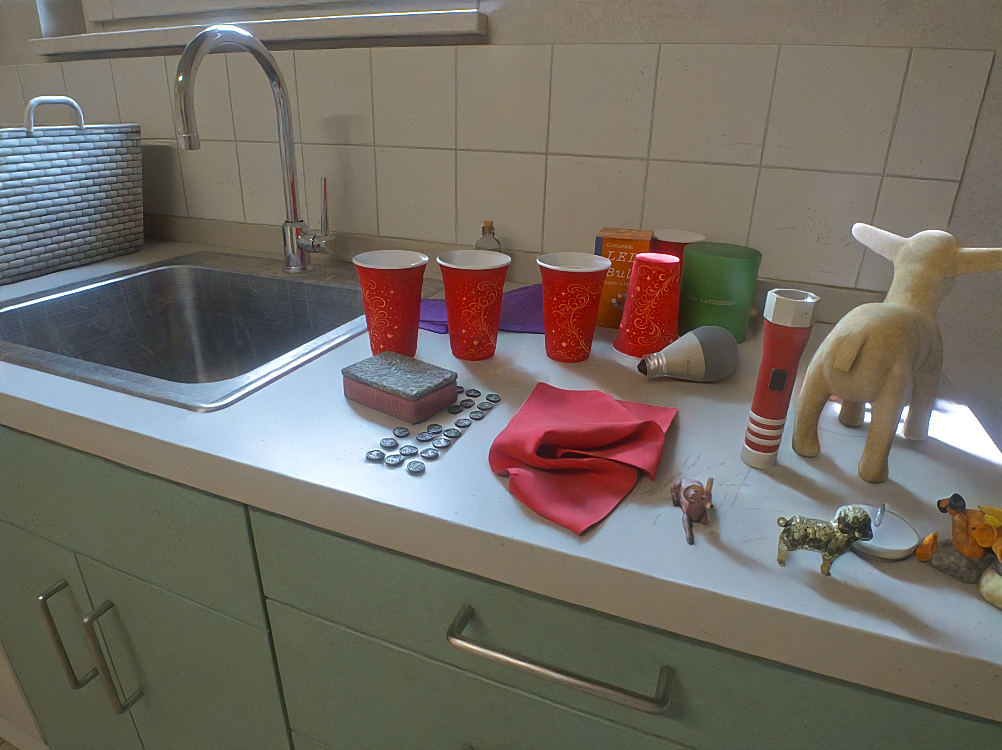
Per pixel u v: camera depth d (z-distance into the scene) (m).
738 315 0.721
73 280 0.946
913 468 0.483
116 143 1.035
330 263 1.079
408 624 0.525
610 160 0.869
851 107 0.737
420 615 0.515
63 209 0.973
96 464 0.622
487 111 0.909
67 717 0.936
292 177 0.951
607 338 0.751
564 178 0.903
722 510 0.427
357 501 0.435
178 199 1.200
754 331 0.791
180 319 1.066
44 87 1.229
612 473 0.452
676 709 0.448
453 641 0.455
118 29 1.235
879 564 0.376
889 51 0.702
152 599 0.681
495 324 0.663
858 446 0.515
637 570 0.368
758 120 0.781
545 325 0.671
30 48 1.170
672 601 0.365
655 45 0.794
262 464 0.467
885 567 0.373
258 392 0.585
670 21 0.784
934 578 0.364
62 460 0.646
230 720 0.719
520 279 0.979
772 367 0.446
